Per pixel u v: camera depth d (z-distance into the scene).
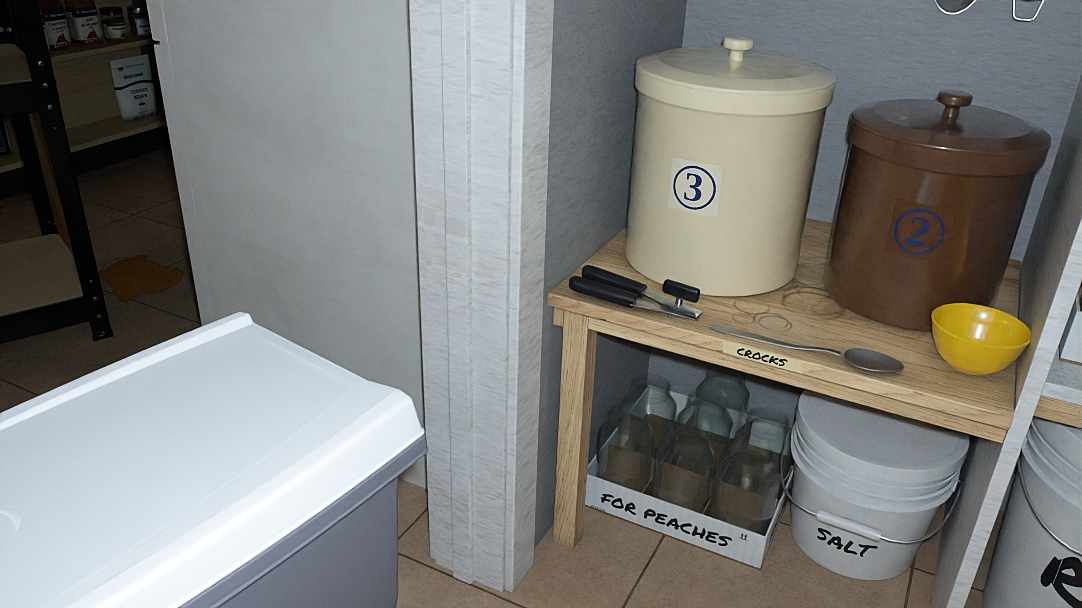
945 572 1.207
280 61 1.259
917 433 1.280
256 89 1.304
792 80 1.059
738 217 1.111
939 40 1.246
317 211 1.346
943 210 1.019
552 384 1.268
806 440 1.306
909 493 1.229
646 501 1.396
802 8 1.316
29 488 0.585
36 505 0.570
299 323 1.474
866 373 1.004
